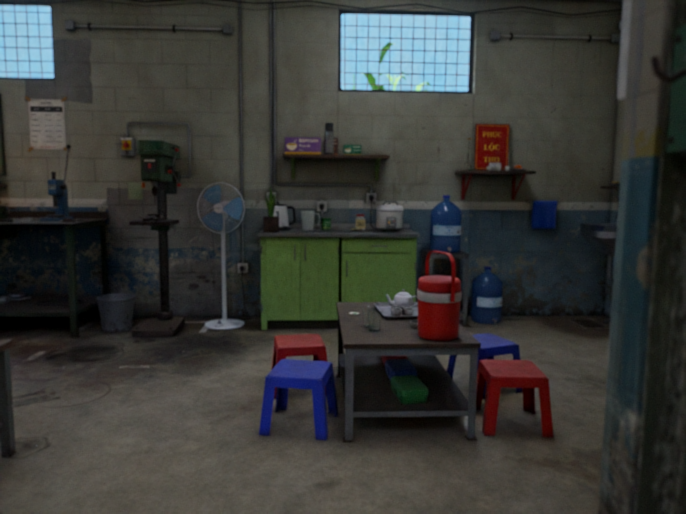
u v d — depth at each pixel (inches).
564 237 197.07
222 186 188.87
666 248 55.96
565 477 86.58
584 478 86.32
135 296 191.69
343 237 174.45
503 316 198.34
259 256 192.29
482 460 91.83
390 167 191.05
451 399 104.09
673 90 52.91
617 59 190.75
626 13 63.56
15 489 81.81
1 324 180.63
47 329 174.72
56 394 119.67
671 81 48.70
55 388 123.25
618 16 189.08
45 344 157.92
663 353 57.24
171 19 181.79
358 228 182.70
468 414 98.99
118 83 183.26
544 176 194.16
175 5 181.36
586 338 169.32
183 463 89.99
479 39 187.60
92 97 183.35
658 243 55.85
